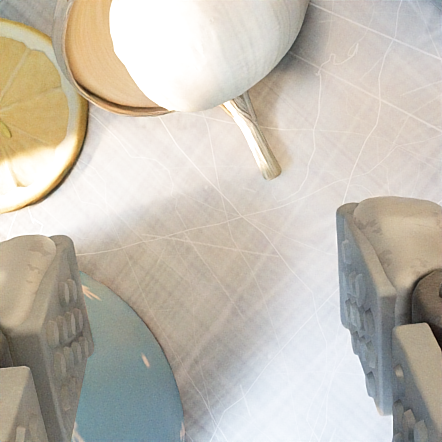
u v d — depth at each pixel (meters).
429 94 0.220
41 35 0.233
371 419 0.224
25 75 0.236
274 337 0.228
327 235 0.225
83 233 0.236
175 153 0.231
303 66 0.225
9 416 0.079
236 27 0.175
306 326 0.226
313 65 0.225
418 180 0.221
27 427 0.080
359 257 0.100
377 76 0.222
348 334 0.225
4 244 0.108
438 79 0.219
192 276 0.231
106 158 0.235
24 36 0.234
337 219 0.109
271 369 0.228
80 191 0.236
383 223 0.102
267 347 0.228
